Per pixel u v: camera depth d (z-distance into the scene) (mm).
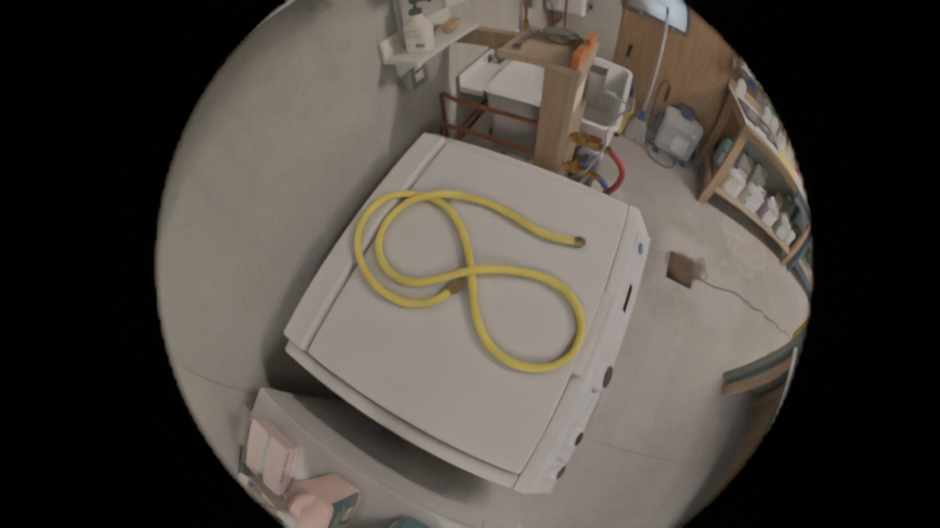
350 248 641
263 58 328
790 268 1526
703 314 1527
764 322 1448
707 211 1836
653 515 1007
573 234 658
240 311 557
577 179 1088
